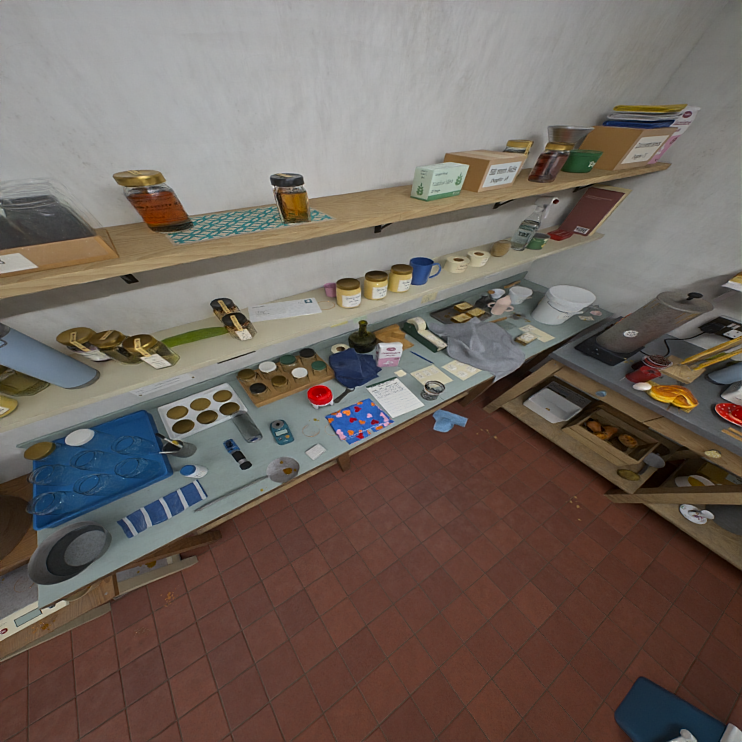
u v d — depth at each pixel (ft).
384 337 3.921
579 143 3.120
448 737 3.183
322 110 1.706
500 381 7.101
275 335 2.399
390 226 2.762
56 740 3.148
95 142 1.366
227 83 1.418
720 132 2.935
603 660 3.624
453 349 3.996
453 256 3.260
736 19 2.529
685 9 2.363
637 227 3.869
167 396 3.184
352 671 3.538
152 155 1.503
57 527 2.365
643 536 4.642
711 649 3.704
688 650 3.699
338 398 3.366
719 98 2.823
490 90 2.119
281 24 1.343
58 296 1.843
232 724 3.237
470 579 4.214
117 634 3.762
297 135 1.750
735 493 3.336
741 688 3.469
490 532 4.666
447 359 3.883
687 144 3.138
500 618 3.906
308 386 3.440
